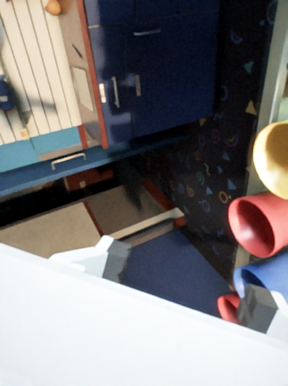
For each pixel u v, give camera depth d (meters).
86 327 0.064
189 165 2.561
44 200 8.321
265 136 0.333
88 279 0.081
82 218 3.108
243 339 0.074
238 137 1.845
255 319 0.113
